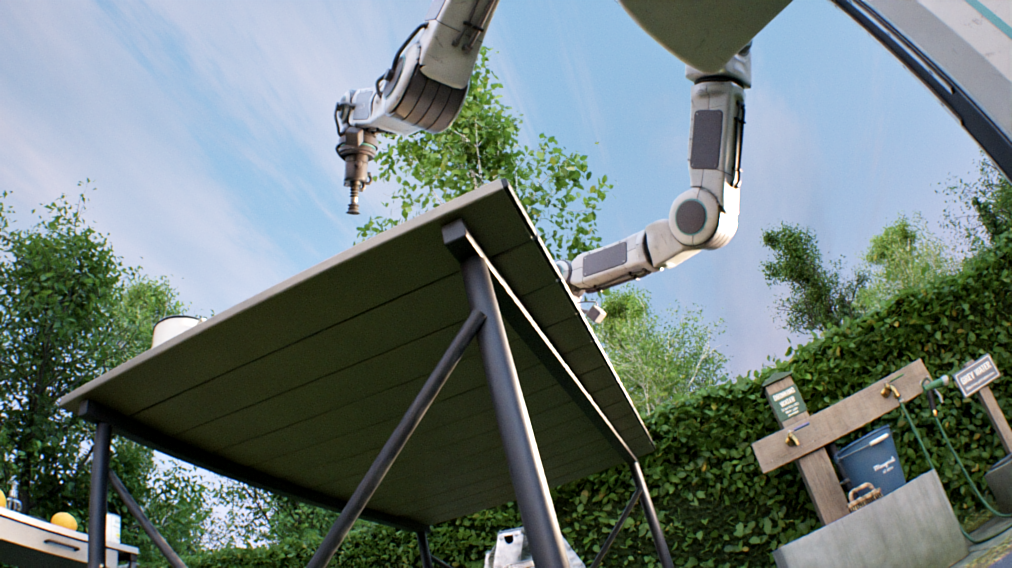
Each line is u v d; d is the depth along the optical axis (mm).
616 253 1003
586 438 953
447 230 444
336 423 685
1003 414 2212
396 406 683
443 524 3097
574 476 1141
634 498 1049
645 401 13821
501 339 410
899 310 2769
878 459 1895
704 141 877
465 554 2959
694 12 647
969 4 315
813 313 28069
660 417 2968
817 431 2349
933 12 340
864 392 2350
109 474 499
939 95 416
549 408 801
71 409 525
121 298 10086
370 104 747
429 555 1134
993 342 2432
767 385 2574
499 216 459
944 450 2260
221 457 701
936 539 1561
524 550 2128
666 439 2807
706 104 876
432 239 461
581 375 738
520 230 479
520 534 1842
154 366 501
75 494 7281
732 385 2911
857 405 2333
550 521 328
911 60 423
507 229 474
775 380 2559
